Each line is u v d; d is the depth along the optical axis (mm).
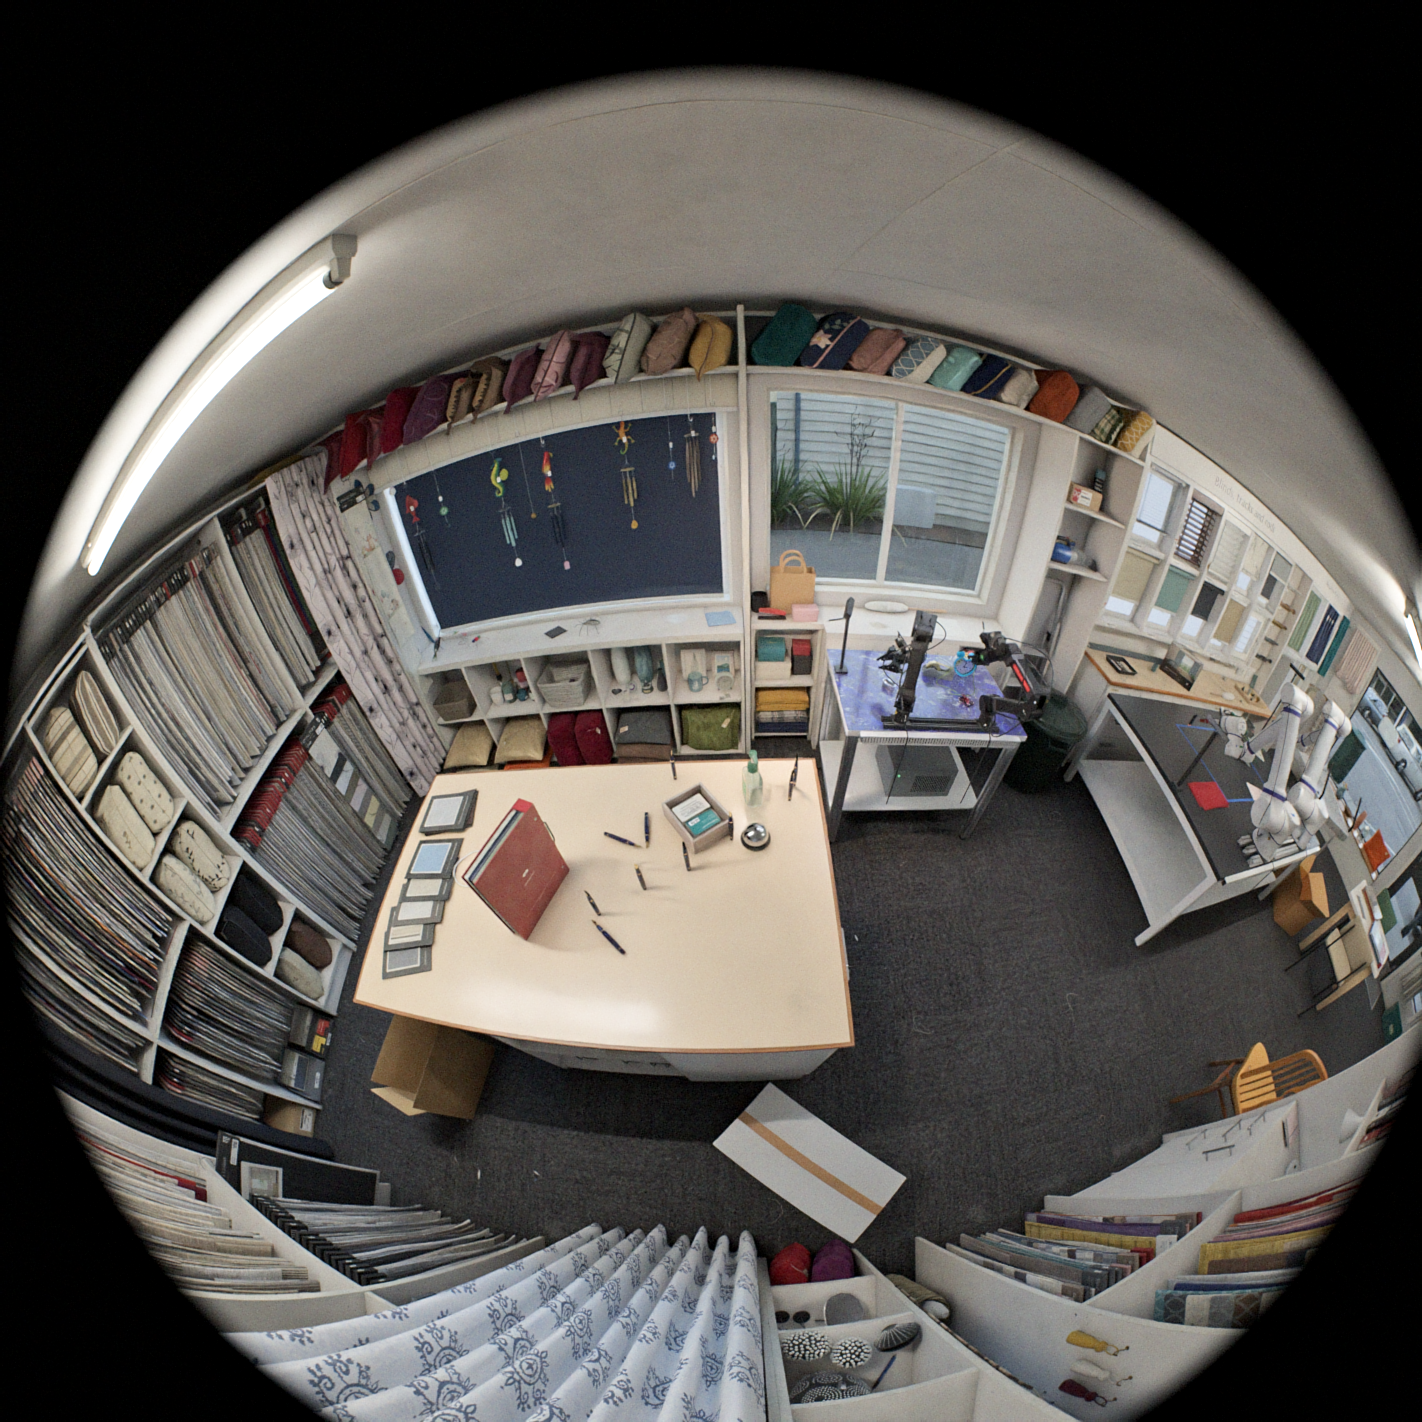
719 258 547
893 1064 1671
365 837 2227
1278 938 1580
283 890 1478
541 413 1475
